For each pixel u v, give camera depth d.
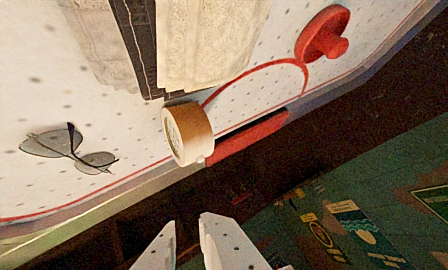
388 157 1.200
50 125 0.200
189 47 0.164
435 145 0.984
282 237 3.241
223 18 0.158
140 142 0.304
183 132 0.223
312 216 2.320
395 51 0.578
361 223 1.649
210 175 3.554
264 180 3.239
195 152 0.238
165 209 3.414
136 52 0.160
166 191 2.904
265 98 0.417
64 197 0.315
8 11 0.126
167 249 0.073
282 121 0.533
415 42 0.886
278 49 0.300
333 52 0.291
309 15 0.275
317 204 2.115
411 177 1.142
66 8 0.127
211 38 0.168
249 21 0.178
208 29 0.159
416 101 0.967
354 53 0.480
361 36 0.423
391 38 0.524
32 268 2.466
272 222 3.363
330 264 2.455
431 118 0.950
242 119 0.441
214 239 0.077
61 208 0.337
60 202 0.321
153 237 3.169
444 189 1.039
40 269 2.519
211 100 0.315
